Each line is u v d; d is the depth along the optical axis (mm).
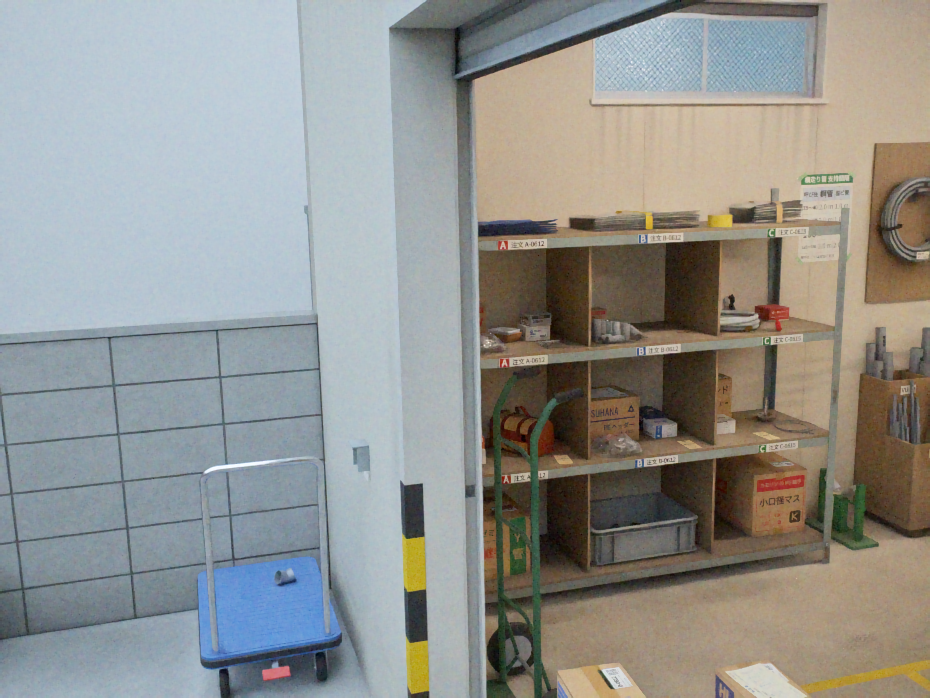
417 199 2299
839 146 4455
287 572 3664
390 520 2669
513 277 4085
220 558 3921
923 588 3989
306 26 3520
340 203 3086
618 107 4088
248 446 3872
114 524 3768
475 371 2445
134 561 3818
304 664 3469
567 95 4010
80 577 3766
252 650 3168
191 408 3775
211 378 3783
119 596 3825
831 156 4452
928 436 4644
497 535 3189
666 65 4206
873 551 4376
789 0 4236
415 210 2303
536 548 2840
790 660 3429
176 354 3720
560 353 3677
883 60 4442
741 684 2617
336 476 3677
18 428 3596
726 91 4339
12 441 3598
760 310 4300
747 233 3828
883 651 3482
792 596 3935
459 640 2552
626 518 4370
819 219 4492
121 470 3744
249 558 3961
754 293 4462
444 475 2452
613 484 4421
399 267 2316
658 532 4054
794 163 4400
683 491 4279
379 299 2579
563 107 4014
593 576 3904
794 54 4409
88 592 3786
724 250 4372
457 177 2321
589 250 3663
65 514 3705
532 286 4119
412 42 2228
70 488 3696
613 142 4111
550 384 4165
